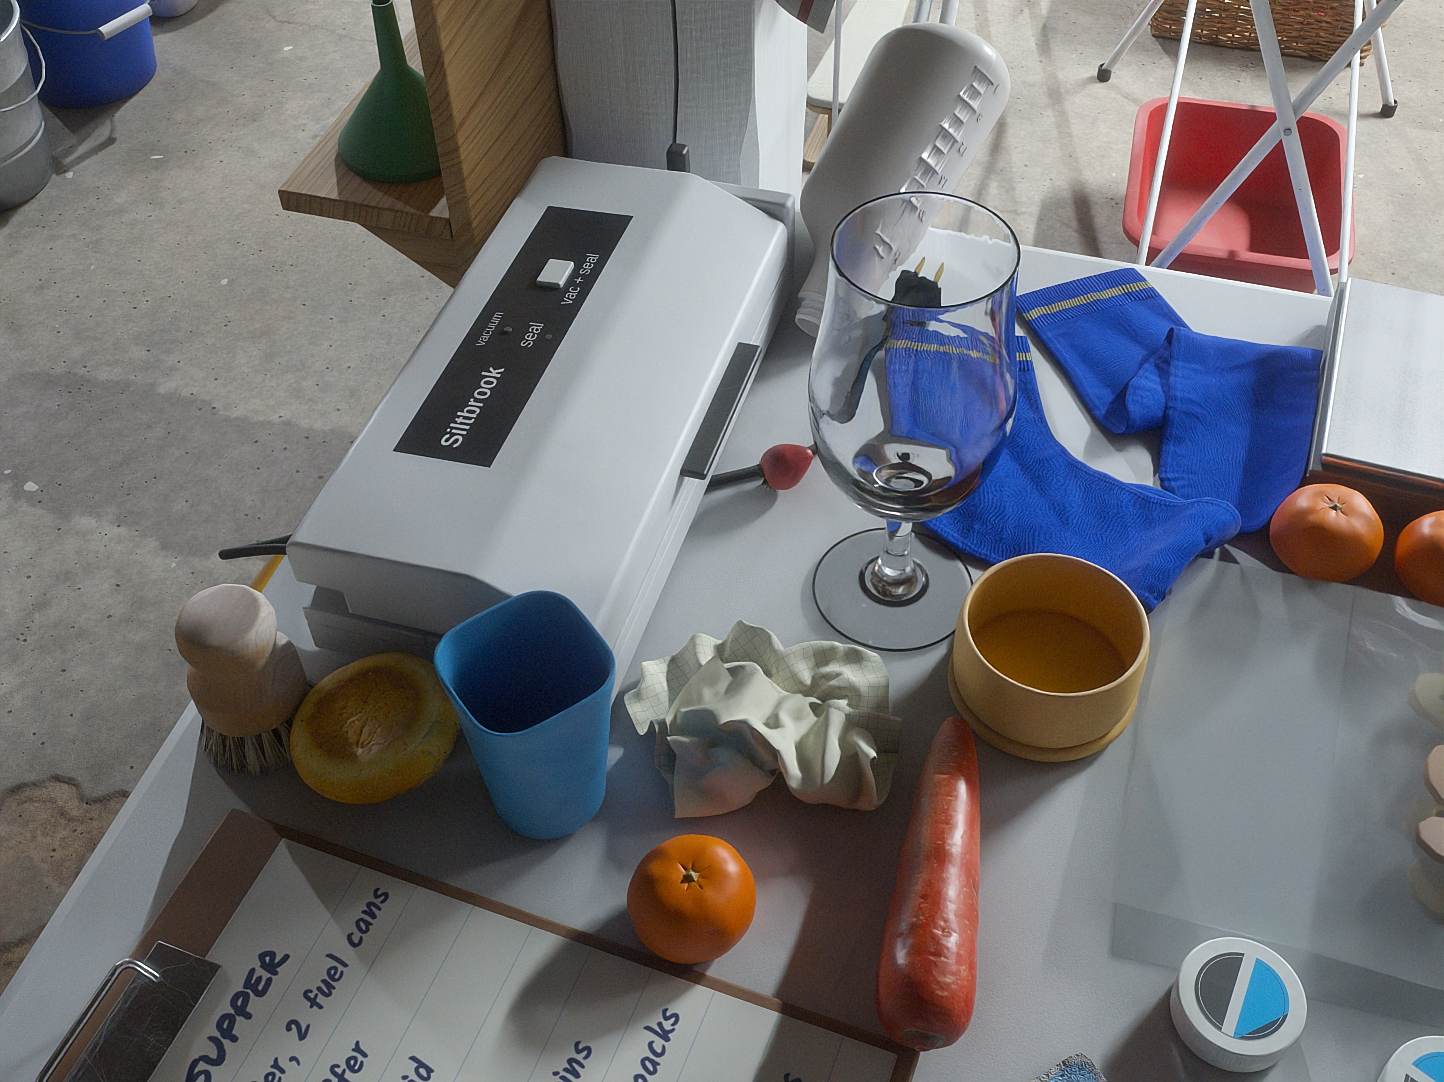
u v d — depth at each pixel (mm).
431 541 685
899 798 692
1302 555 749
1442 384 811
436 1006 625
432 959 639
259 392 2009
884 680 723
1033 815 684
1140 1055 610
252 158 2362
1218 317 904
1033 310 907
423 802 696
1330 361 837
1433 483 768
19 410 1997
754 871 669
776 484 805
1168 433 833
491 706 673
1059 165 2301
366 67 2526
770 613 764
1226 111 2168
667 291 808
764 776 679
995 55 891
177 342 2079
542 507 703
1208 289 921
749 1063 606
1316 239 1563
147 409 1993
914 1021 585
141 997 628
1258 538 789
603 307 790
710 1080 602
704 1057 608
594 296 796
